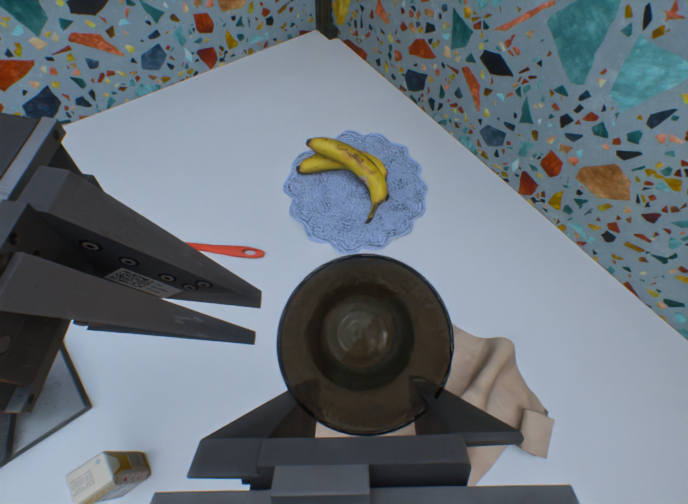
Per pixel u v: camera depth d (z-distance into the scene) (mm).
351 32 878
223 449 94
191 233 637
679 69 438
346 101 821
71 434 485
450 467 85
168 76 788
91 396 507
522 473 503
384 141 764
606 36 477
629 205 570
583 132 566
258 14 813
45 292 113
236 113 779
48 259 127
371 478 88
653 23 435
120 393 512
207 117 768
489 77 646
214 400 517
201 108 778
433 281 629
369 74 871
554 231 698
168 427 497
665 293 601
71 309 118
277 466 85
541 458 513
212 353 546
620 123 518
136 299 135
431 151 769
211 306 580
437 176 739
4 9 561
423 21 693
